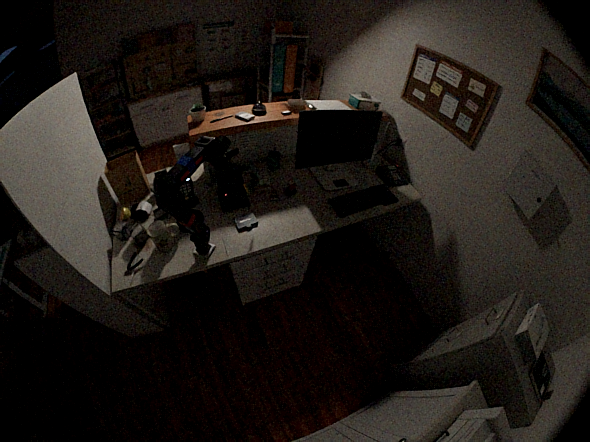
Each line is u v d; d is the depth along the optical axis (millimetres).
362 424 769
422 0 628
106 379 994
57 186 524
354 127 1123
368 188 1289
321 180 1304
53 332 1055
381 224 1796
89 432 618
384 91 1352
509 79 480
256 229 1062
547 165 458
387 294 1660
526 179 575
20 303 902
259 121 1082
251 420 1029
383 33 1067
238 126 1048
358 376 1250
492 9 285
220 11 1858
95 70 1490
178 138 2919
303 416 1068
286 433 983
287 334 1437
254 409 1083
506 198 761
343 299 1625
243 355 1318
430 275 1455
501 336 468
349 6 1158
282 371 1268
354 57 1451
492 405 416
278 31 1750
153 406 972
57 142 512
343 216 1143
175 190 588
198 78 2332
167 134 2726
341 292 1661
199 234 841
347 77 1644
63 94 494
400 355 1335
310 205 1186
